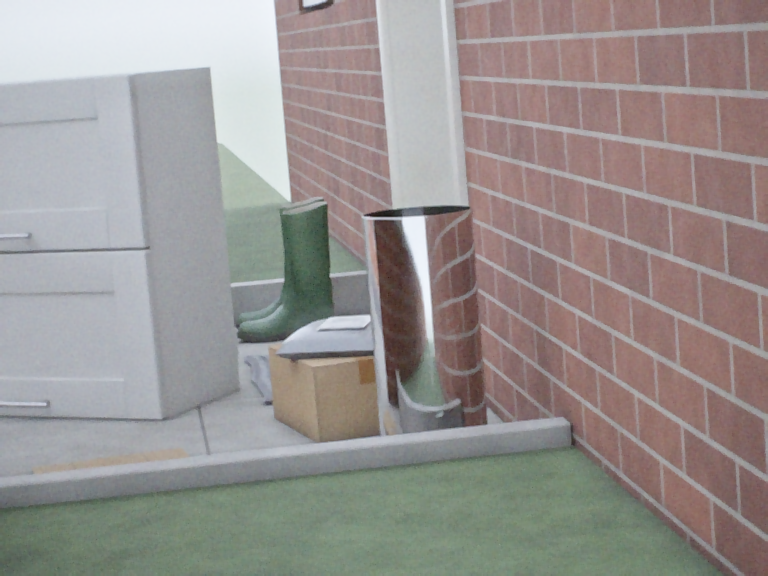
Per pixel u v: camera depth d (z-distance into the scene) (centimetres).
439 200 484.7
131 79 390.4
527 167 325.6
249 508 285.4
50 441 387.2
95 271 400.7
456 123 385.0
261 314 513.8
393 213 336.7
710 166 221.8
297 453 303.9
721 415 227.1
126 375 401.5
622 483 279.8
